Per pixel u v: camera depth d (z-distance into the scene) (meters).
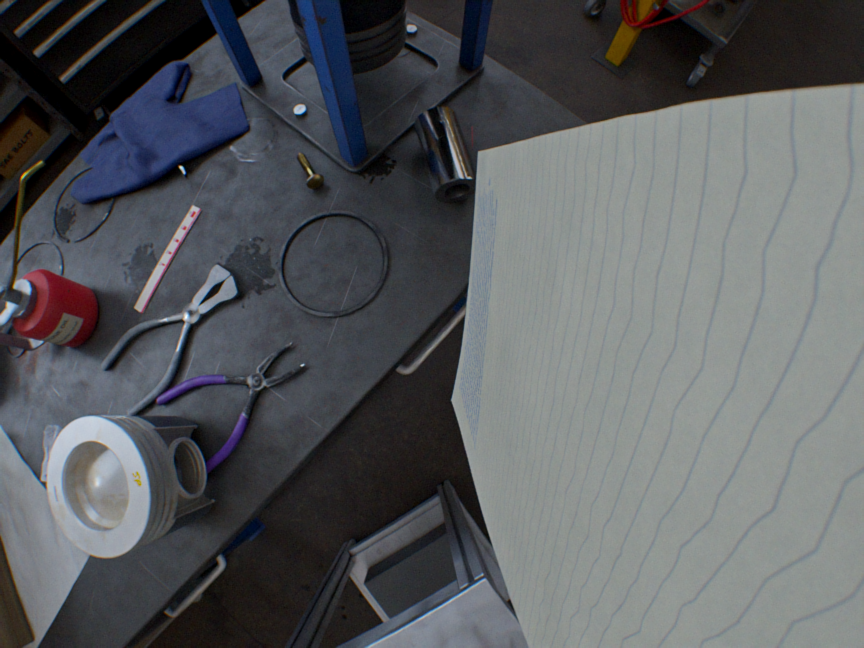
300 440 0.400
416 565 0.902
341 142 0.429
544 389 0.120
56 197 0.475
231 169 0.478
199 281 0.441
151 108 0.478
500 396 0.184
